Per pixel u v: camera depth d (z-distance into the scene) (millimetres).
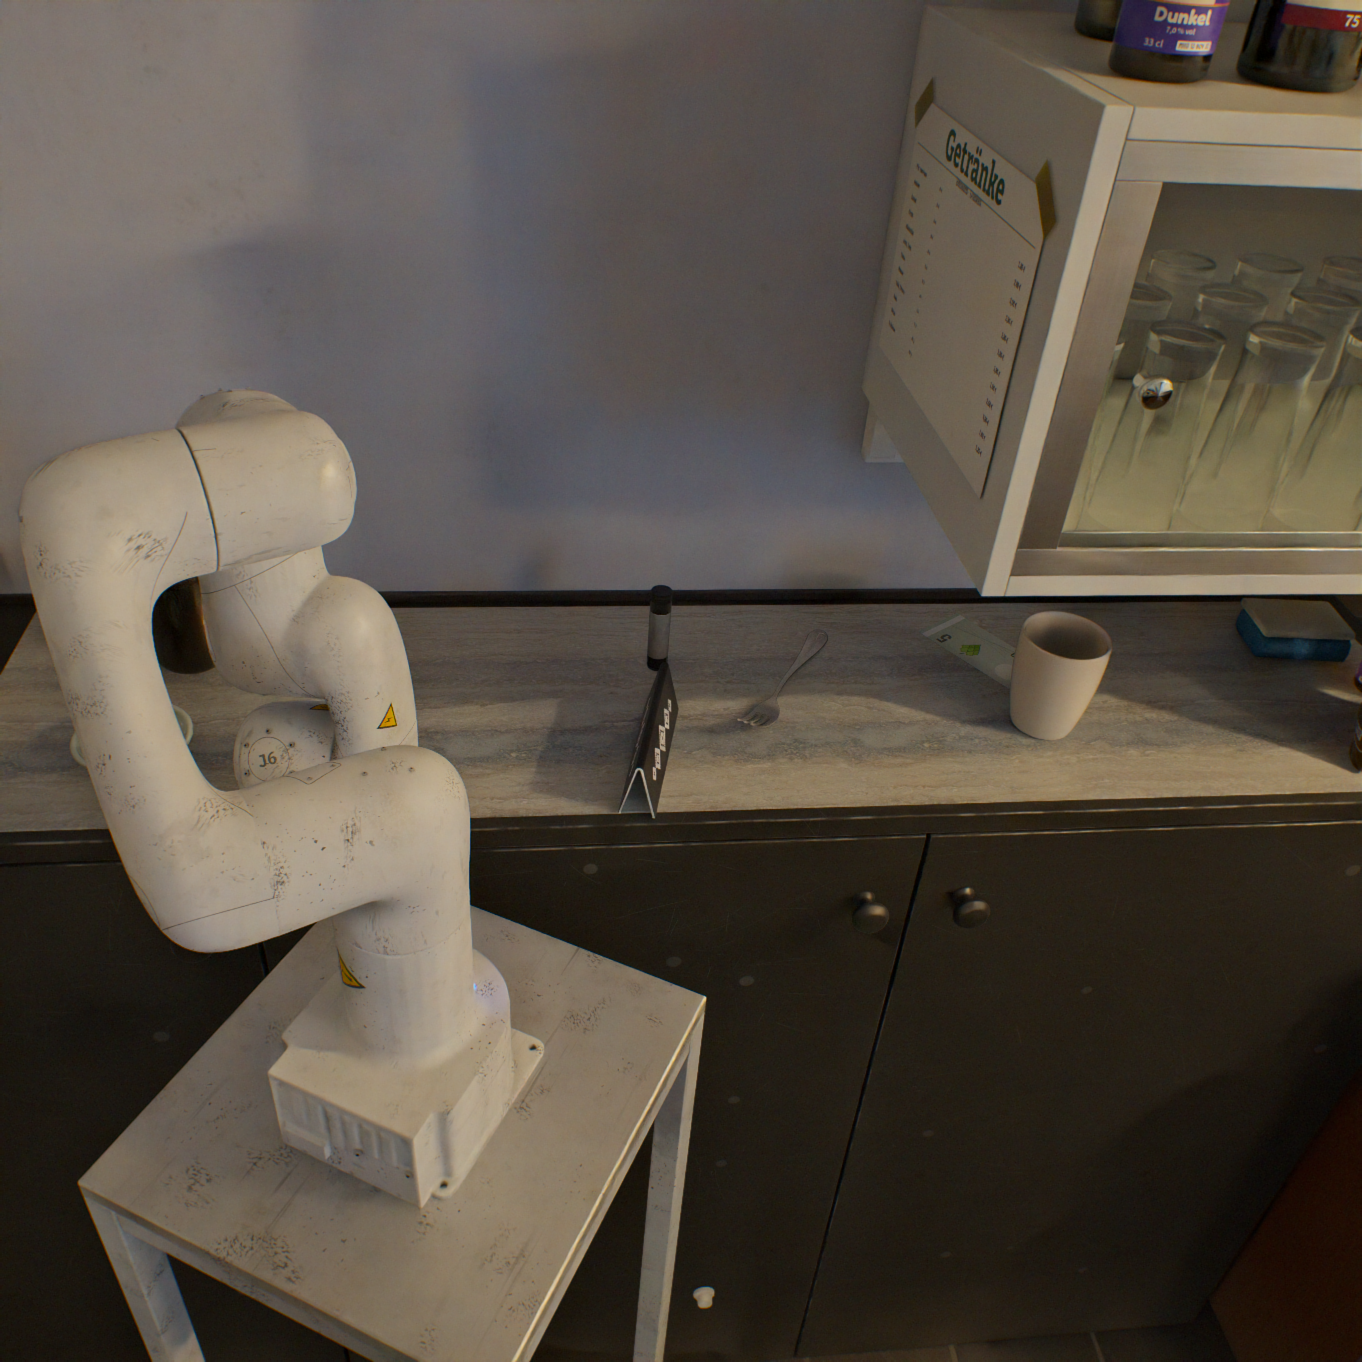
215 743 1055
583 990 889
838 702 1162
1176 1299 1665
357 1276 711
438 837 652
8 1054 1094
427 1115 715
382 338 1094
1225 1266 1622
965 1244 1505
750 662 1206
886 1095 1290
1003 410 832
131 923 1013
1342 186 726
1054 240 749
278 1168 762
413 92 977
